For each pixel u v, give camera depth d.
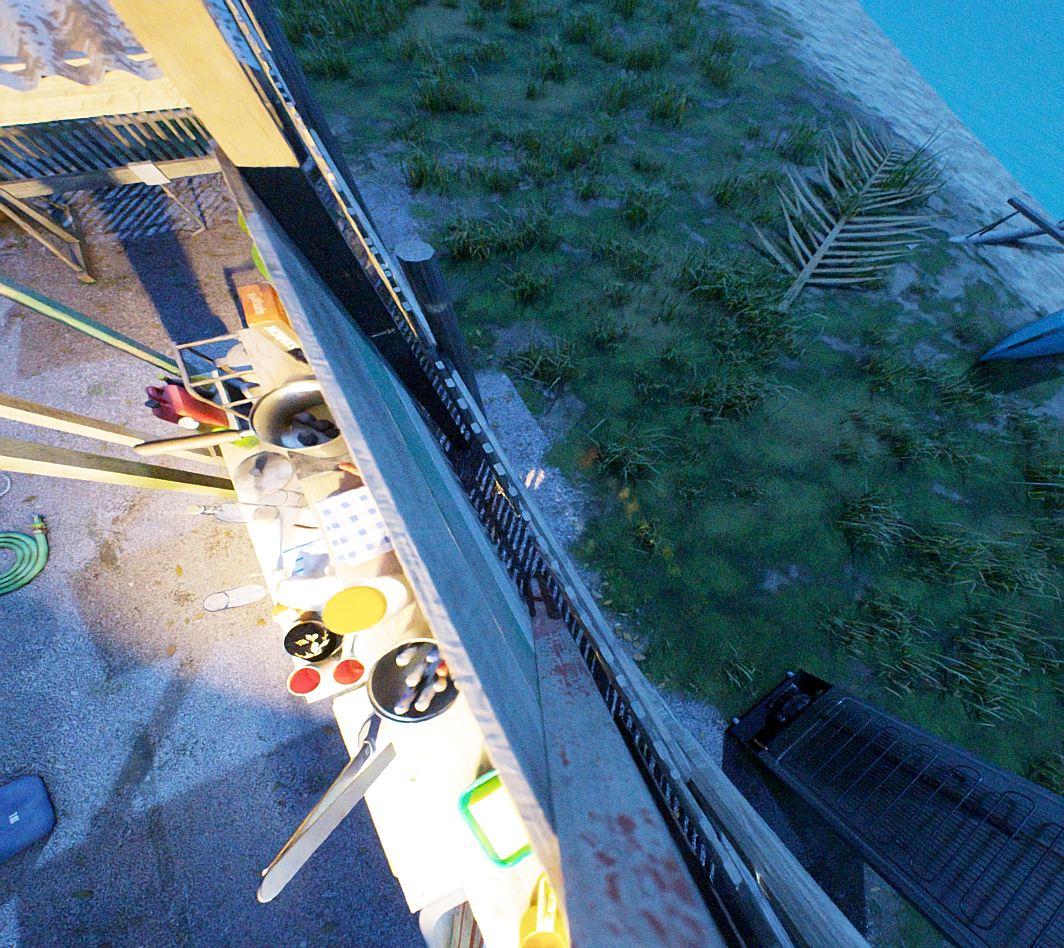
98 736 1.427
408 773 0.873
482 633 0.364
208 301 2.129
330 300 0.583
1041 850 0.789
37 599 1.564
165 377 1.451
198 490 1.324
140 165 1.896
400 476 0.391
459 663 0.281
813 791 1.140
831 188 2.765
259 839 1.363
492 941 0.416
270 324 0.507
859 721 1.288
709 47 3.238
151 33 0.327
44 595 1.571
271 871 0.531
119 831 1.340
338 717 0.963
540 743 0.348
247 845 1.354
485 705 0.274
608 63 2.983
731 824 0.627
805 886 0.504
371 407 0.440
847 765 1.157
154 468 1.150
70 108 0.506
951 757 1.044
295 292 0.387
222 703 1.493
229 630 1.581
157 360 1.613
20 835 1.244
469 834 0.447
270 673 1.540
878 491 1.969
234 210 2.375
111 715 1.452
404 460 0.458
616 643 0.836
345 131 2.713
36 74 0.455
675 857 0.216
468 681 0.278
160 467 1.173
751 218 2.702
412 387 1.114
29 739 1.405
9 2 0.453
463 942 0.836
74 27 0.468
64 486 1.725
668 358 2.238
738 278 2.284
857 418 2.184
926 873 0.860
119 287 2.114
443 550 0.397
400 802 0.854
